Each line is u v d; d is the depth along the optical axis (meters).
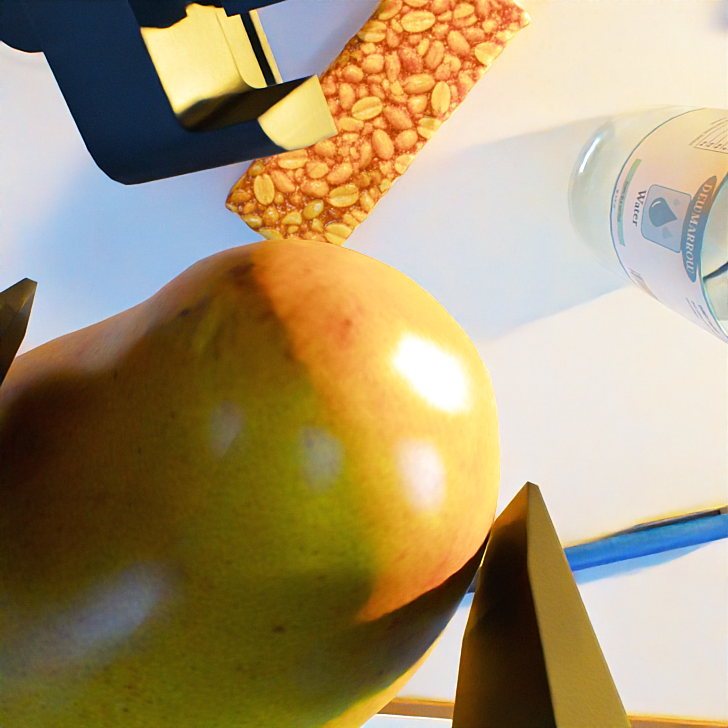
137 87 0.092
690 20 0.427
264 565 0.125
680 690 0.490
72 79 0.094
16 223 0.430
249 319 0.118
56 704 0.140
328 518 0.122
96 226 0.432
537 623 0.131
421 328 0.127
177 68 0.092
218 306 0.119
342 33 0.421
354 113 0.414
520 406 0.457
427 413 0.124
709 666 0.488
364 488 0.122
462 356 0.131
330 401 0.118
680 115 0.369
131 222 0.433
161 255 0.436
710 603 0.481
